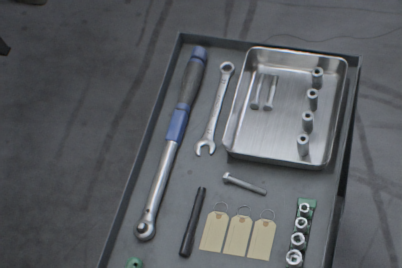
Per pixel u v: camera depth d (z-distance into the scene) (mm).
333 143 986
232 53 1075
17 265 1741
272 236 913
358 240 1744
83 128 1944
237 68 1060
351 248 1734
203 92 1039
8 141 1928
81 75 2038
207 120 1013
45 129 1946
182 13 2149
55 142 1923
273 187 953
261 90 1033
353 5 2144
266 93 1030
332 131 972
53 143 1921
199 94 1037
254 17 2133
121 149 1905
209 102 1029
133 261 873
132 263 872
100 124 1949
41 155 1903
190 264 899
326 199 941
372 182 1828
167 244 914
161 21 2135
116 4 2174
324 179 957
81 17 2150
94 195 1835
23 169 1882
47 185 1854
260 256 900
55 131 1941
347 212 1785
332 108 1012
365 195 1809
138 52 2076
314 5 2149
